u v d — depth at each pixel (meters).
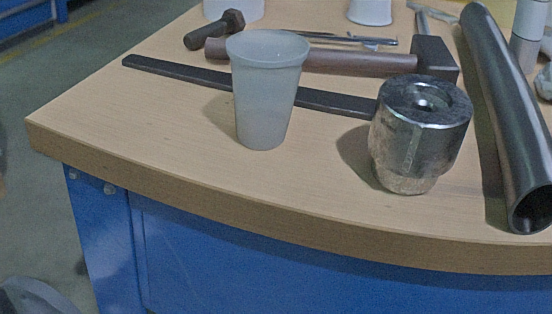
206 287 0.366
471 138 0.290
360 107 0.363
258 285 0.326
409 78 0.281
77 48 2.810
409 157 0.233
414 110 0.239
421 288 0.230
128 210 0.387
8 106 2.101
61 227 1.285
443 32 0.523
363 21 0.580
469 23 0.448
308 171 0.300
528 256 0.158
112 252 0.431
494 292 0.188
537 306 0.156
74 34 3.067
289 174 0.300
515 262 0.165
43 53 2.758
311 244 0.263
